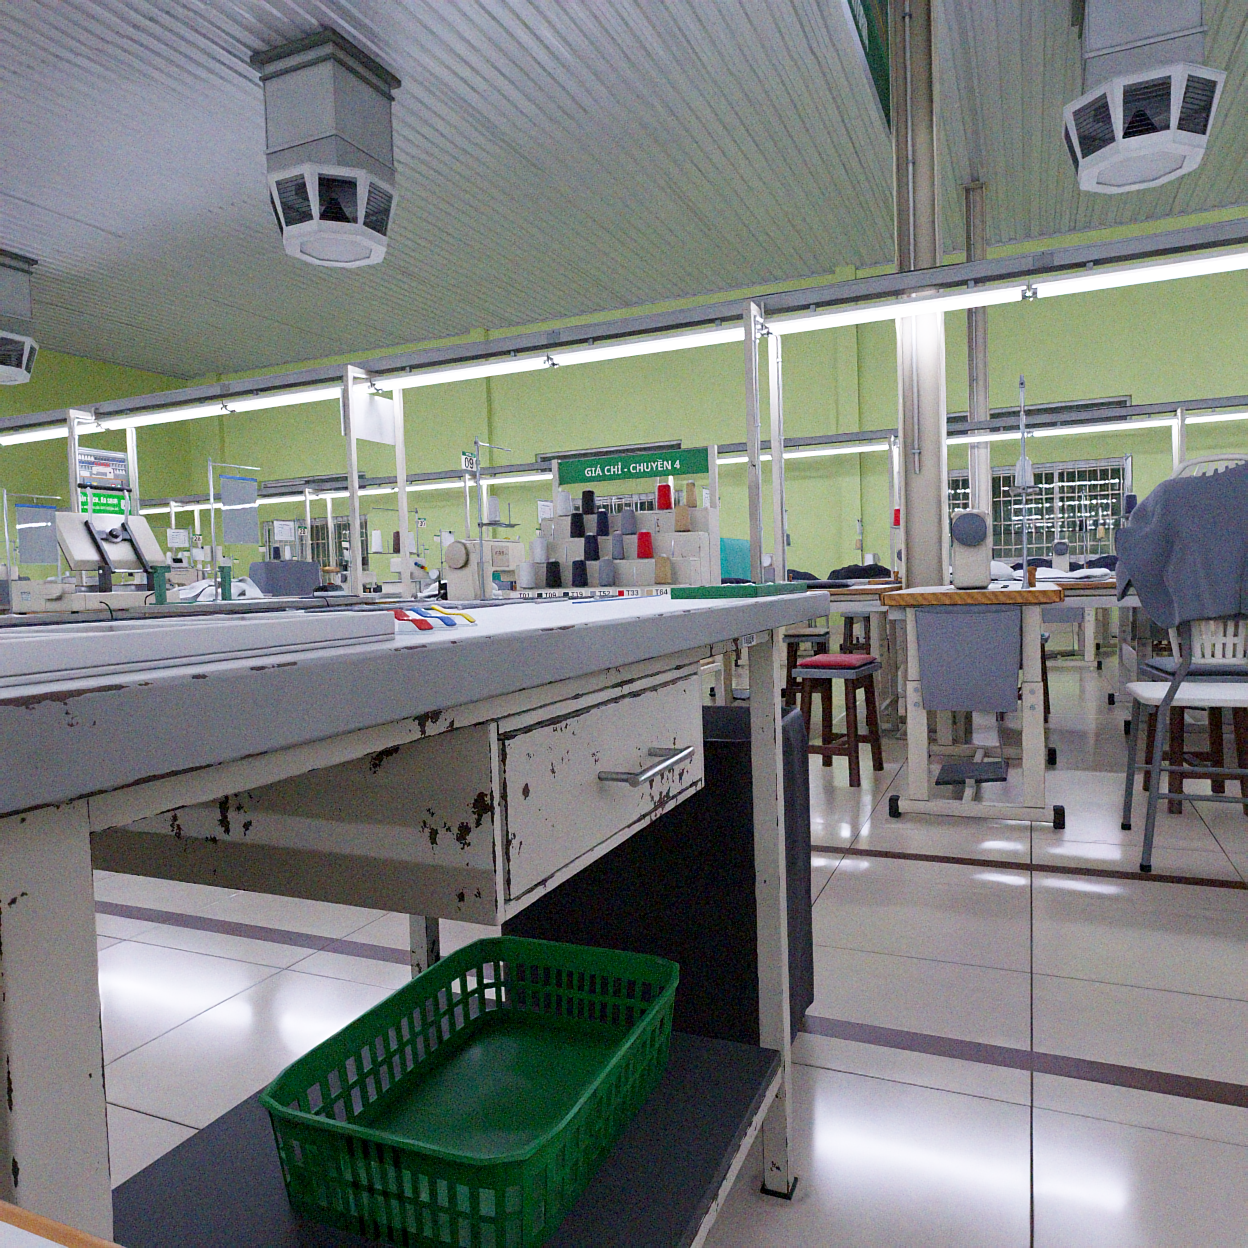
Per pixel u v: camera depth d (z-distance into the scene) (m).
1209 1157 1.260
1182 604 2.257
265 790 0.647
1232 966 1.847
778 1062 1.188
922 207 4.447
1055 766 3.738
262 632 0.364
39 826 0.306
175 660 0.325
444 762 0.584
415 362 5.388
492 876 0.574
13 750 0.250
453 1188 0.825
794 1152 1.302
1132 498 4.906
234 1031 1.718
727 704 5.176
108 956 2.098
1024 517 2.942
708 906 1.354
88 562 5.352
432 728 0.514
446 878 0.588
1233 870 2.417
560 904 1.450
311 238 6.747
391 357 5.452
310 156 6.646
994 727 4.692
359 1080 1.059
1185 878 2.368
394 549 6.854
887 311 4.308
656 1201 0.916
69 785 0.264
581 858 0.683
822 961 1.938
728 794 1.336
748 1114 1.062
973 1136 1.324
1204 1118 1.348
